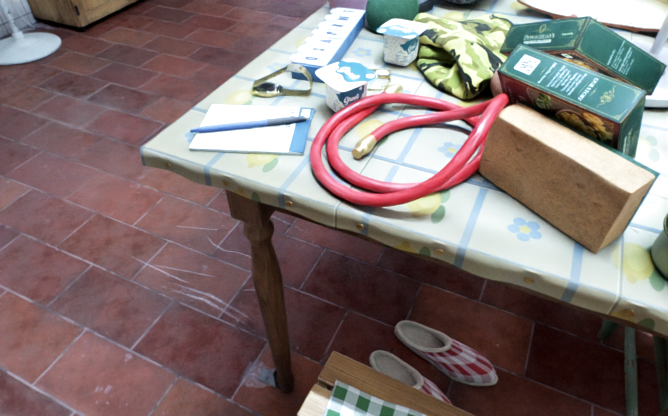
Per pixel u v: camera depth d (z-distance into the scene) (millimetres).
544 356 1180
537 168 456
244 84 688
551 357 1177
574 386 1122
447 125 602
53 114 2046
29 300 1329
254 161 554
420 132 592
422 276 1369
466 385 1128
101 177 1724
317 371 1160
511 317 1264
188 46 2524
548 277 426
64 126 1975
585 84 436
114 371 1168
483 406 1091
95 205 1614
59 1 2568
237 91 674
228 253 1445
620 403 1091
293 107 630
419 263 1405
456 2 889
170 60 2406
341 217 496
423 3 852
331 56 696
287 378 1078
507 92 508
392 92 635
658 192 503
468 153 445
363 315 1277
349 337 1227
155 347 1214
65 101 2125
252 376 1152
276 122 595
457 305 1294
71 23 2640
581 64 531
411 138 583
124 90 2189
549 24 541
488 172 515
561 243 452
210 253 1447
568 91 441
